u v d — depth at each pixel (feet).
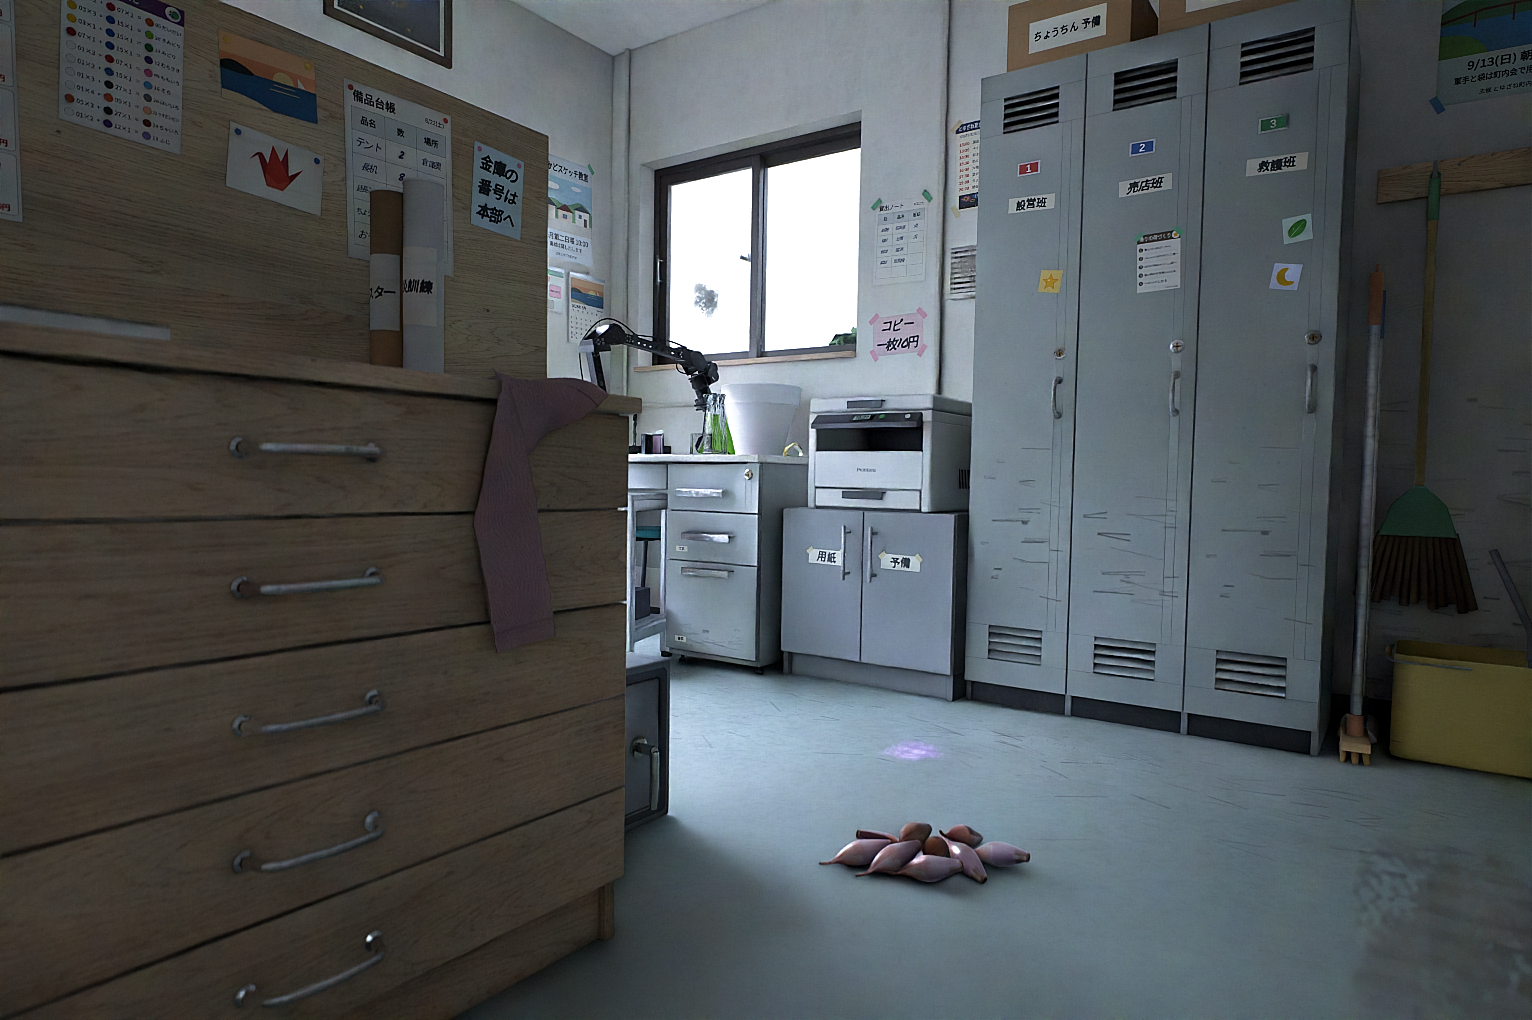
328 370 2.881
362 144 5.160
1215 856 5.227
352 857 3.058
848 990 3.785
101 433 2.423
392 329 4.802
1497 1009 3.729
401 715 3.186
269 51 4.727
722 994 3.738
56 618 2.359
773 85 11.693
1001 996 3.761
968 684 8.868
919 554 8.869
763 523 9.715
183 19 4.396
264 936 2.829
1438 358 7.852
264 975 2.834
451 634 3.340
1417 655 7.848
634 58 13.041
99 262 4.160
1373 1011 3.702
